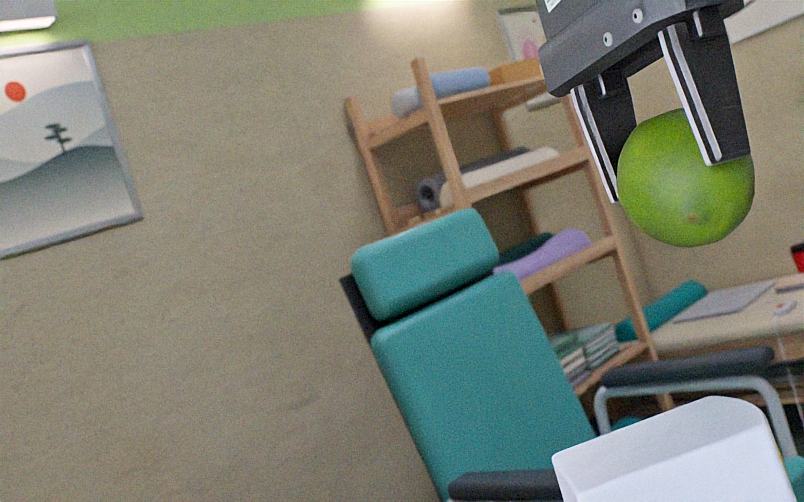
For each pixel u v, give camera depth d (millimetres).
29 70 2387
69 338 2312
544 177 3507
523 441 2273
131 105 2574
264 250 2776
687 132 395
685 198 389
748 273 3808
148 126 2596
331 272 2934
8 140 2309
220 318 2621
